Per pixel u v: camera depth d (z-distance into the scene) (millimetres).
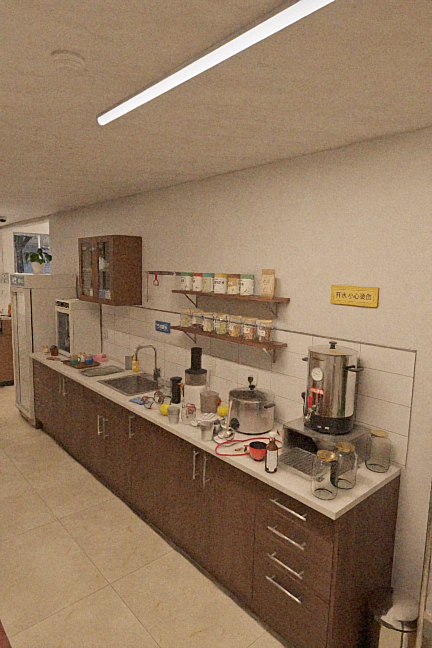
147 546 2711
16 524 2909
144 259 3678
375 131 1905
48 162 2617
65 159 2533
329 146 2150
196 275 2952
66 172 2886
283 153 2297
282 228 2484
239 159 2443
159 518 2732
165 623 2127
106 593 2313
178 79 1343
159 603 2253
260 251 2630
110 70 1371
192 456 2402
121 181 3148
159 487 2704
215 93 1532
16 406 4988
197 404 2773
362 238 2101
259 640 2041
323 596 1760
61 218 5037
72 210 4774
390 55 1237
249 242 2697
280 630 2056
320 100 1574
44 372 4246
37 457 3930
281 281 2519
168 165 2624
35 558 2577
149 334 3690
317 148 2189
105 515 3038
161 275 3493
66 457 3943
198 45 1205
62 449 4113
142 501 2889
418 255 1900
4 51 1264
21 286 4512
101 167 2717
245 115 1744
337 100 1570
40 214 5314
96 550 2662
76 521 2959
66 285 4692
